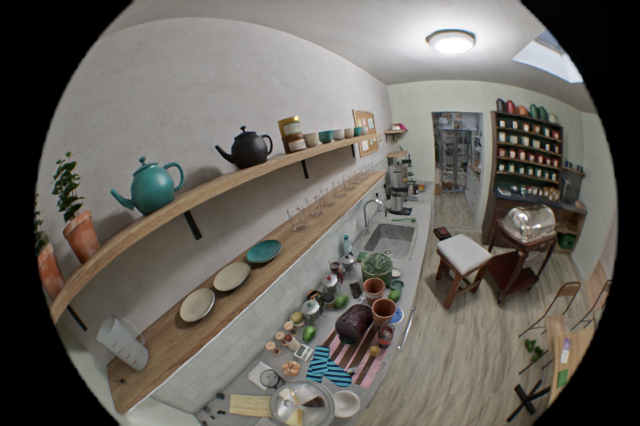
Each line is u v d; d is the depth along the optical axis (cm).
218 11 26.3
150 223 23.2
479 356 88.0
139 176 23.8
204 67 38.9
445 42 60.2
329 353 71.5
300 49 74.5
